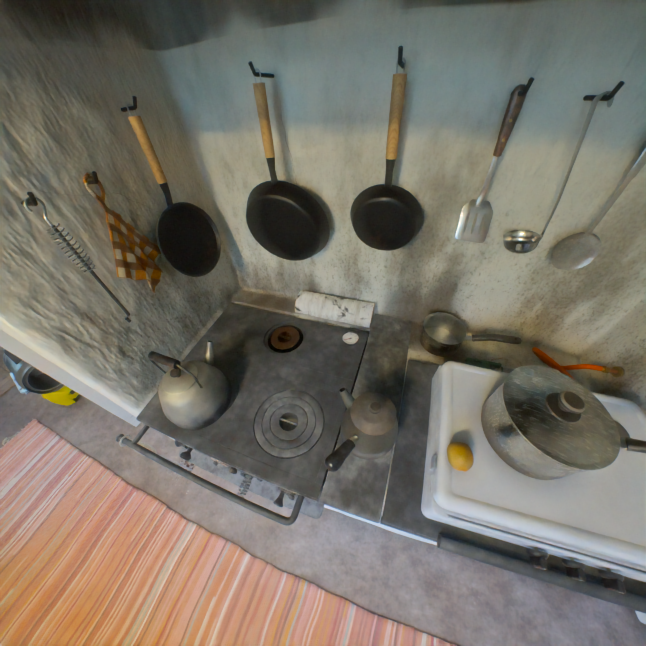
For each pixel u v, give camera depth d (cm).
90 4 36.9
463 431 47.5
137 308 61.6
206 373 62.3
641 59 31.0
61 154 39.3
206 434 62.3
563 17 31.1
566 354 75.3
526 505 37.5
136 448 60.0
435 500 41.3
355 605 74.3
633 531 33.4
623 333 59.2
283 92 50.3
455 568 79.9
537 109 39.4
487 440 45.8
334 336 85.3
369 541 87.6
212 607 74.4
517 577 76.4
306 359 79.0
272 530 91.2
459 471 42.3
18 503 95.4
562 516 35.9
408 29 37.7
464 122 44.6
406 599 75.0
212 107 56.7
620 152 39.1
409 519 46.3
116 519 92.6
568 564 35.4
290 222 65.7
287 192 59.7
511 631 67.2
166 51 50.4
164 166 59.4
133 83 47.0
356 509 49.5
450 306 79.0
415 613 72.3
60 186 40.4
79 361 49.9
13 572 78.9
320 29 41.0
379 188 54.9
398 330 85.7
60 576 78.8
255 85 44.6
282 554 85.6
